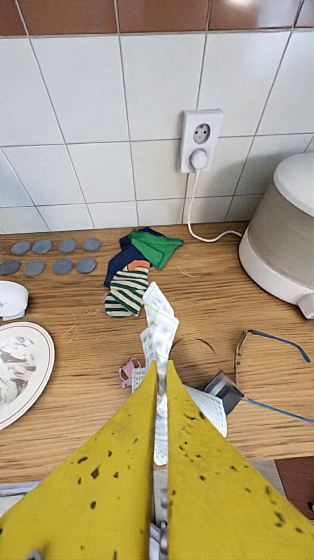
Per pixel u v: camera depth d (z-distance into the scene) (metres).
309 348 0.385
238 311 0.437
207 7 0.298
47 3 0.286
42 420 0.320
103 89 0.365
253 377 0.354
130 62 0.339
